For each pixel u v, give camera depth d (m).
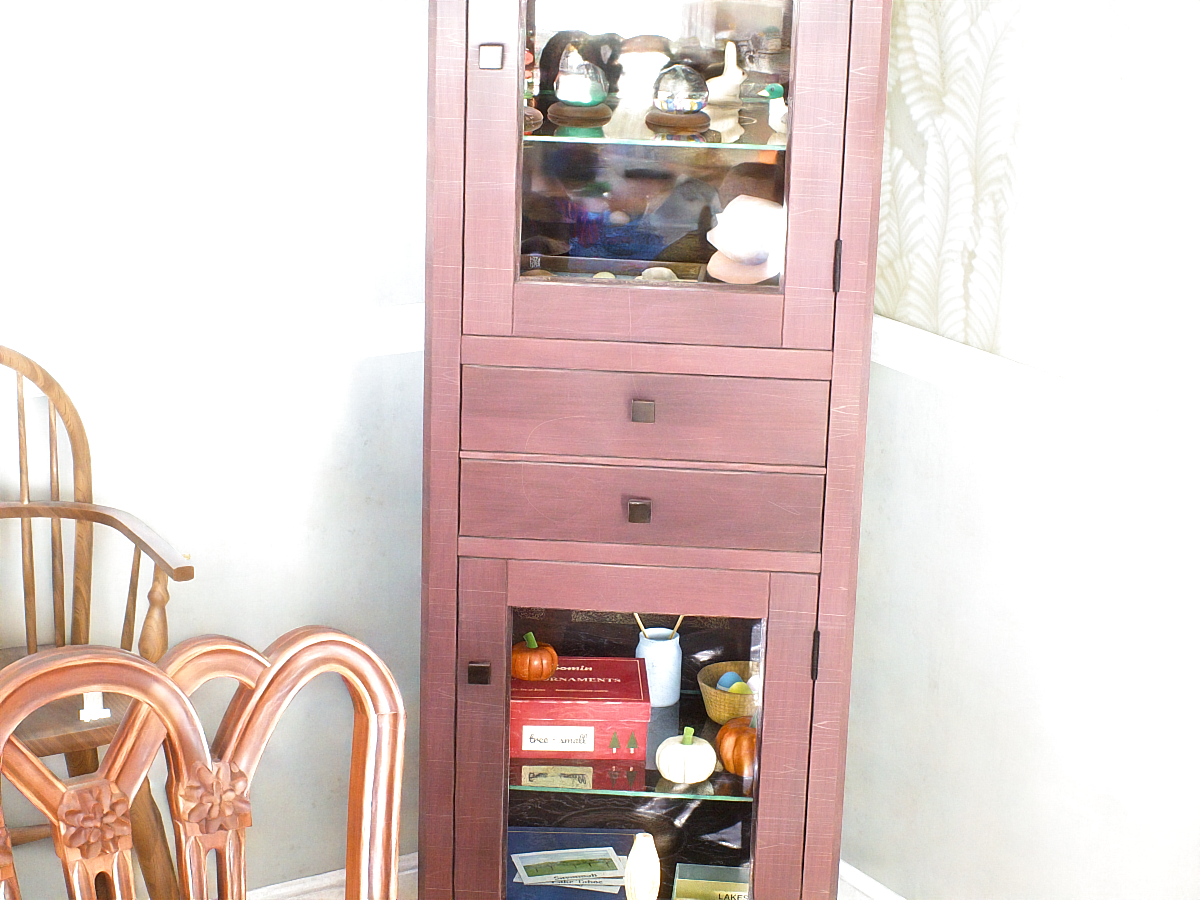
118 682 2.087
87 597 3.276
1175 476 3.173
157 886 3.128
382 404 3.618
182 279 3.411
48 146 3.268
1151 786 3.277
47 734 3.011
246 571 3.572
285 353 3.509
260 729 2.139
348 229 3.521
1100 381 3.264
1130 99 3.157
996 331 3.419
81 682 2.071
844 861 3.854
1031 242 3.340
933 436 3.556
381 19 3.467
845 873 3.835
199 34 3.337
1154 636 3.239
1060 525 3.361
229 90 3.378
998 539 3.468
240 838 2.130
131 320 3.387
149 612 3.091
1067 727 3.398
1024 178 3.335
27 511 3.228
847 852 3.845
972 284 3.448
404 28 3.489
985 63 3.370
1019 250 3.361
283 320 3.492
